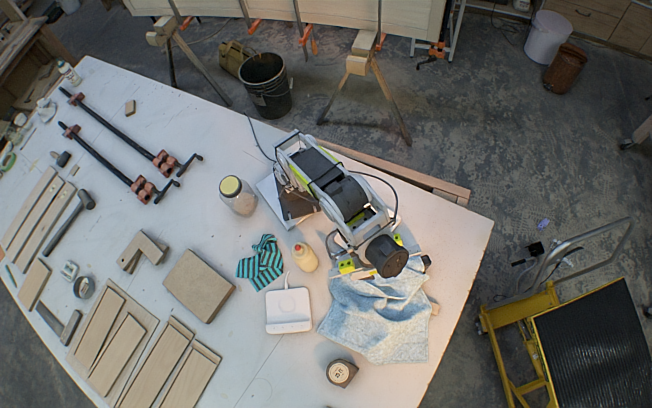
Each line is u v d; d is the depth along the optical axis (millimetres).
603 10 2035
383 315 869
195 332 928
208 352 887
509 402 1234
